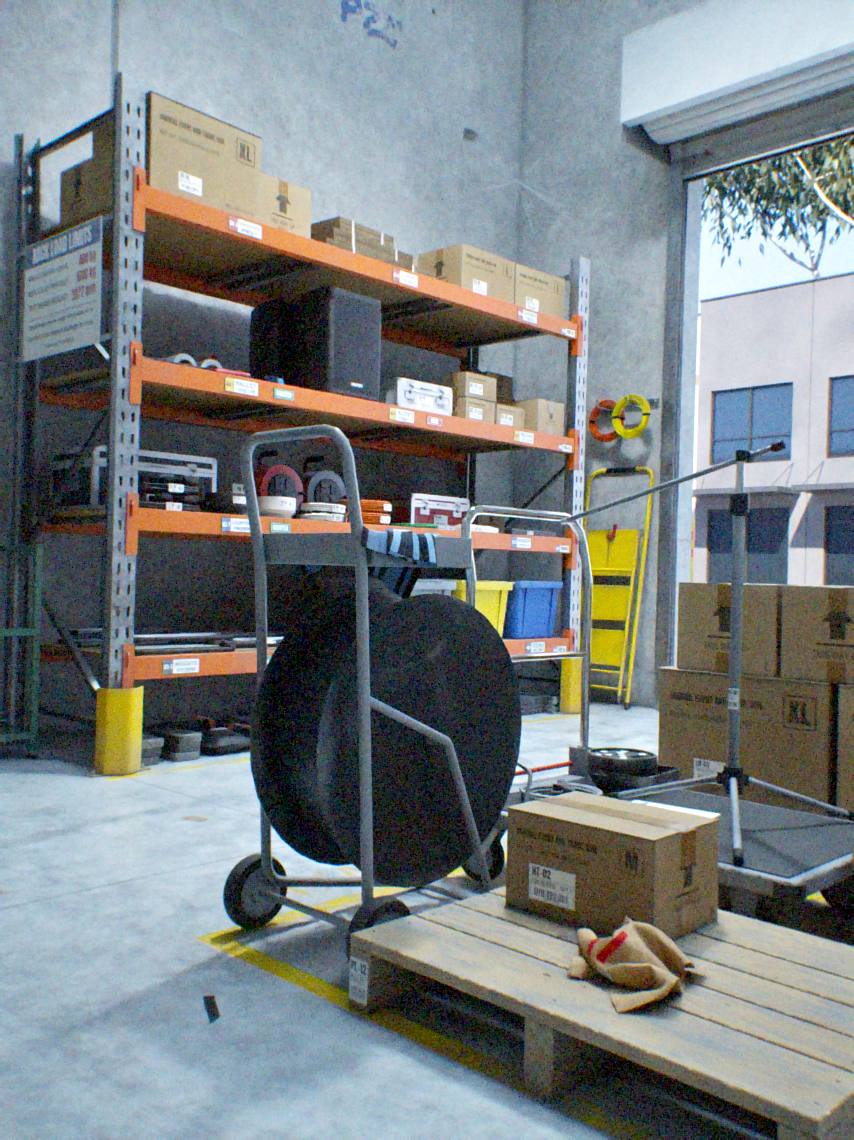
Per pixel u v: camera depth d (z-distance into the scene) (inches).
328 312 173.02
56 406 175.74
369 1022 66.96
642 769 101.43
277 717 80.40
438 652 82.25
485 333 227.04
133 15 185.14
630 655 227.33
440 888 92.21
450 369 244.65
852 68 190.23
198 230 163.41
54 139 175.04
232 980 73.19
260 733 79.70
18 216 166.09
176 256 177.37
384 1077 59.86
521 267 211.76
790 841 85.74
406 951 66.18
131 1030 65.17
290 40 209.73
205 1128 54.16
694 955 67.18
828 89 197.05
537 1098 57.99
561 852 72.68
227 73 199.18
